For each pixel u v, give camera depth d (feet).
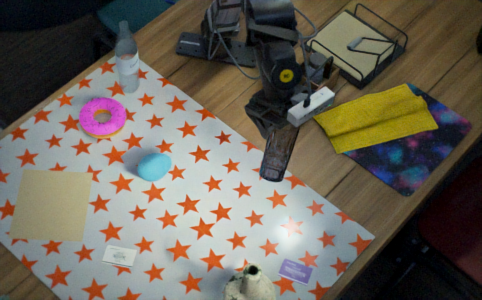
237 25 5.851
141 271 5.217
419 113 6.087
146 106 6.008
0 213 5.418
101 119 5.917
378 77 6.297
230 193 5.596
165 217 5.460
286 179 5.686
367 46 6.429
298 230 5.450
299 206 5.561
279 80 4.334
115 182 5.604
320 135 5.940
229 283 4.857
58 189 5.544
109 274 5.194
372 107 6.070
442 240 6.503
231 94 6.128
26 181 5.570
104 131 5.733
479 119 6.099
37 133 5.817
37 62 10.122
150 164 5.479
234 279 4.866
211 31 5.888
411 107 6.040
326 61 5.725
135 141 5.816
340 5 6.742
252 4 4.374
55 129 5.845
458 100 6.199
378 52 6.396
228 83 6.190
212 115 5.988
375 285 8.540
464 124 6.051
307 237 5.421
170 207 5.508
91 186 5.576
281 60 4.277
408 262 6.741
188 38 6.395
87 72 6.187
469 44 6.550
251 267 4.637
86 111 5.814
